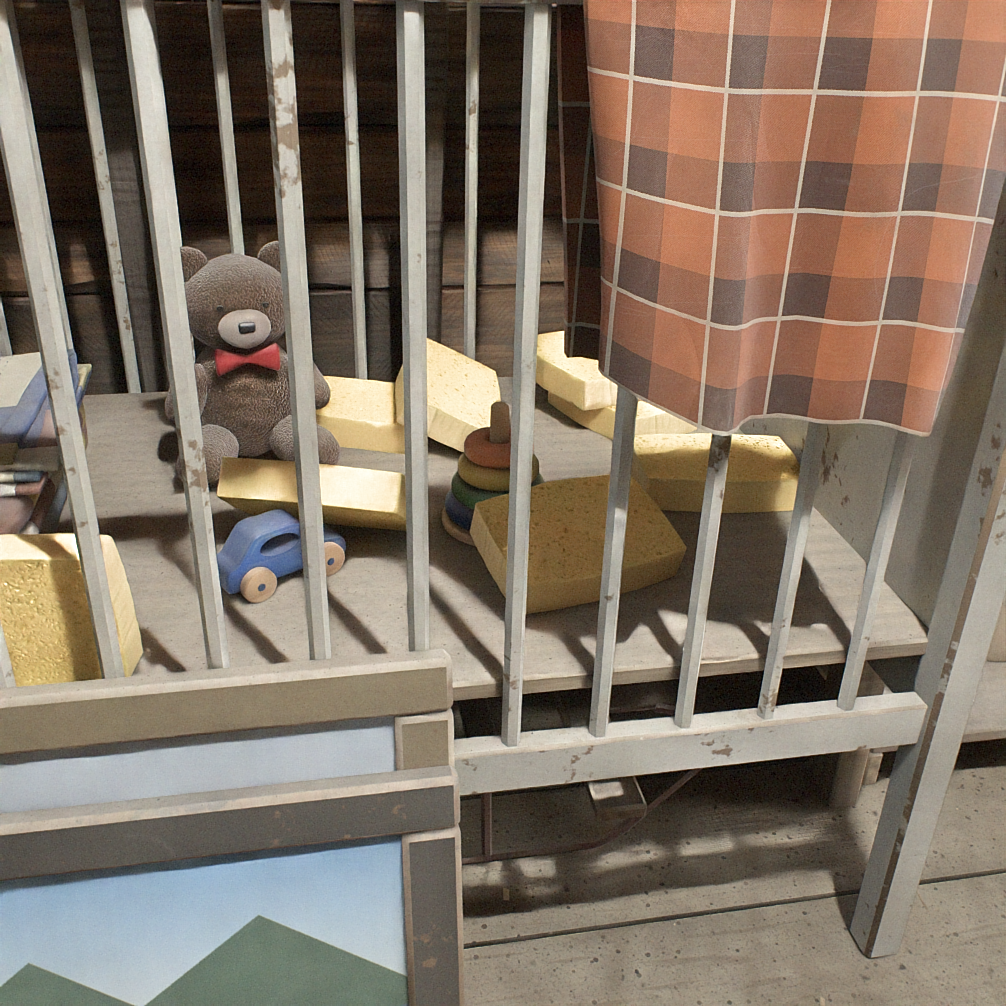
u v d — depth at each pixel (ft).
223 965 2.601
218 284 3.506
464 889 3.705
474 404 4.030
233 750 2.531
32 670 2.611
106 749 2.468
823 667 4.383
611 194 2.033
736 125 2.031
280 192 2.035
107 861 2.429
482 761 2.788
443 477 3.834
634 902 3.673
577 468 3.930
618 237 2.070
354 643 2.901
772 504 3.645
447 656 2.564
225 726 2.471
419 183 2.072
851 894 3.752
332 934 2.635
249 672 2.474
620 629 2.994
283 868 2.557
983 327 2.721
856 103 2.053
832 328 2.260
